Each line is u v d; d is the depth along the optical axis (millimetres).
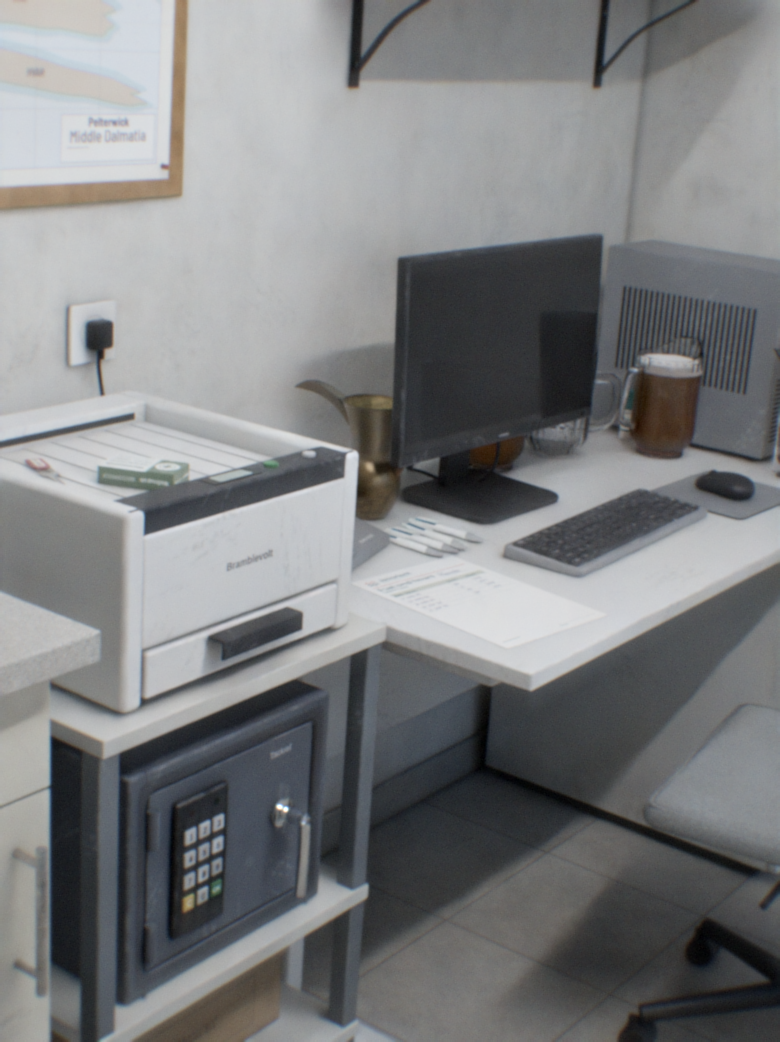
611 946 2829
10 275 2169
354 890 2254
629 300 3204
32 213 2174
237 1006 2241
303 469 1980
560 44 3082
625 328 3222
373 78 2669
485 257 2571
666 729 3121
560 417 2834
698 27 3257
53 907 2007
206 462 2071
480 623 2216
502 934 2843
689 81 3293
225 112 2417
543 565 2448
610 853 3142
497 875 3035
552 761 3299
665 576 2455
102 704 1844
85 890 1847
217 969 2050
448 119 2857
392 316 2862
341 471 2042
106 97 2216
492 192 3017
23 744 1636
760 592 2942
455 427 2600
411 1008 2616
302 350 2688
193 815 1962
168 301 2415
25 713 1629
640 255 3171
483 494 2750
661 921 2917
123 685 1815
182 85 2323
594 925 2890
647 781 3171
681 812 2339
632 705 3156
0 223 2135
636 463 3058
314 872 2213
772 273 3015
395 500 2624
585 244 2786
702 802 2348
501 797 3335
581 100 3186
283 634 1975
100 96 2207
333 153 2634
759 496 2887
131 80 2244
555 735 3282
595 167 3285
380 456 2590
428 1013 2606
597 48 3188
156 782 1907
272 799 2101
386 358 2877
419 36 2739
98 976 1867
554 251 2717
